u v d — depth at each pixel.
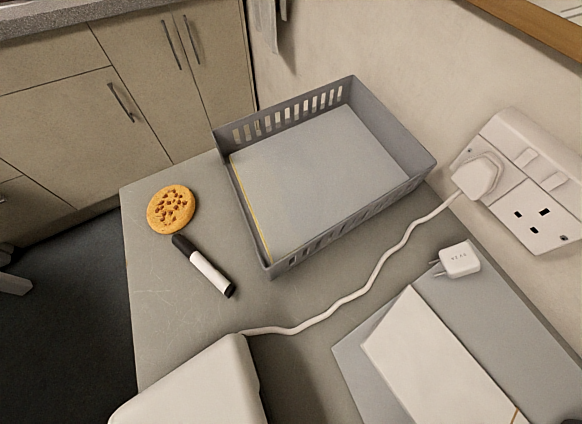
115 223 1.364
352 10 0.443
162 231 0.347
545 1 0.208
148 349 0.283
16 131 0.868
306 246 0.286
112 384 0.994
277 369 0.275
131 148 1.148
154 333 0.291
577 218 0.223
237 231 0.362
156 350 0.283
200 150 1.379
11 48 0.722
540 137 0.240
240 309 0.307
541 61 0.233
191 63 1.023
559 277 0.282
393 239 0.360
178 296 0.313
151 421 0.186
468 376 0.261
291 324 0.299
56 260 1.251
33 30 0.696
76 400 0.966
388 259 0.344
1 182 0.957
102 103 0.951
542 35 0.217
